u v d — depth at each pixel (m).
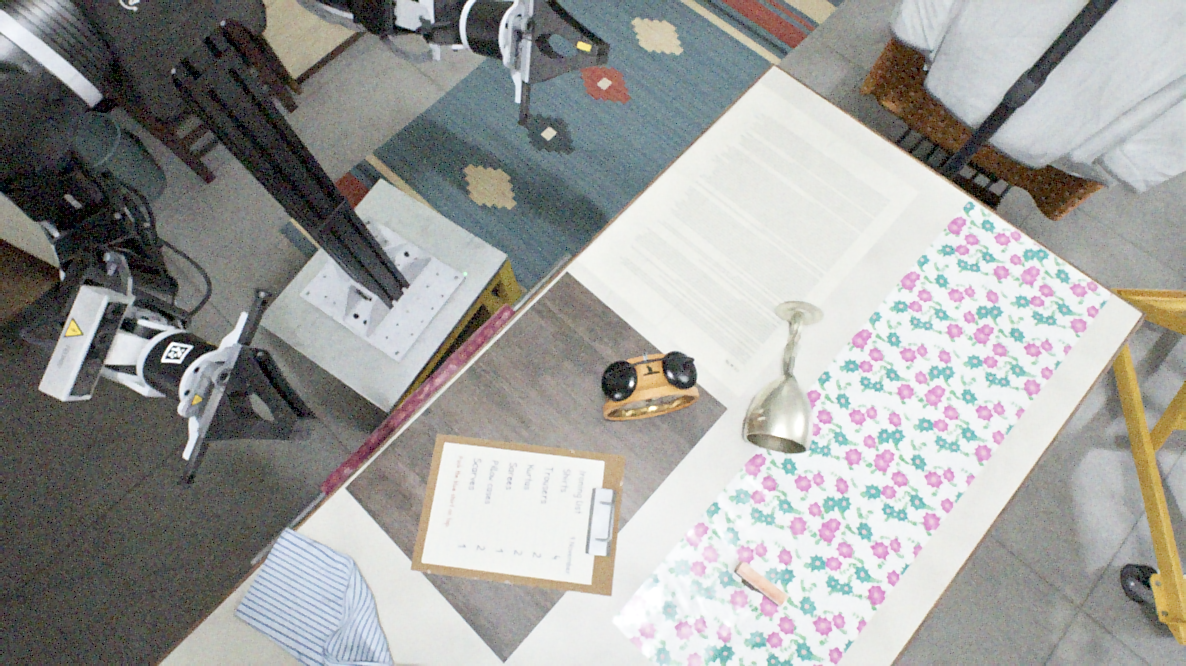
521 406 0.848
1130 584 1.393
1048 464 1.523
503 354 0.873
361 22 0.729
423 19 0.667
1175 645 1.391
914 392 0.840
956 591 1.438
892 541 0.781
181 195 1.833
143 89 0.549
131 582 1.494
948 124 1.294
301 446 1.587
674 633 0.754
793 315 0.846
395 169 1.837
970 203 0.929
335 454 1.578
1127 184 0.946
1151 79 0.822
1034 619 1.415
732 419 0.836
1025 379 0.841
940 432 0.822
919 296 0.884
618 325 0.882
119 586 1.491
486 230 1.765
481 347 0.879
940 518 0.788
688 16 1.989
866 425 0.828
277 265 1.752
